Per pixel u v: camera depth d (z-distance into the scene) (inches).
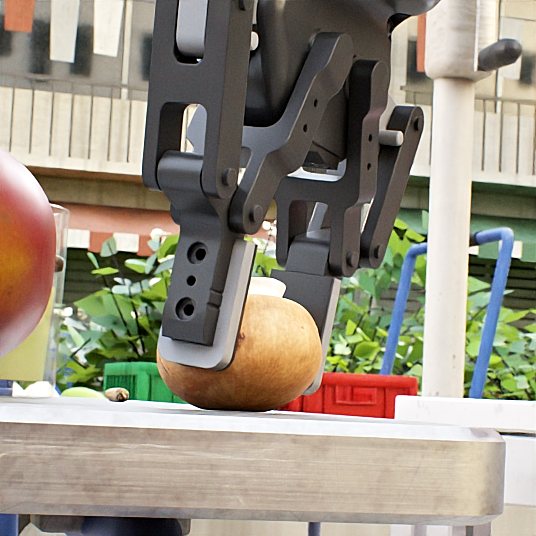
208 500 15.36
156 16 17.11
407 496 15.87
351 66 19.21
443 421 33.39
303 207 20.23
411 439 15.93
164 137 17.26
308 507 15.61
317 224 20.76
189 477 15.33
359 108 19.20
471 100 59.26
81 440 15.09
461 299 58.52
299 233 20.23
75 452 15.07
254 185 17.55
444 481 15.98
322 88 18.21
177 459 15.31
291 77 18.05
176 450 15.32
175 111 17.38
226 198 17.06
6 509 14.97
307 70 18.11
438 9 58.76
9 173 20.84
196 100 16.90
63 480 15.02
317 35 18.36
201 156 17.05
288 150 17.75
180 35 16.97
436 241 58.69
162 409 17.63
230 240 17.64
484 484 16.20
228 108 16.86
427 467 15.95
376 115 19.46
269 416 15.98
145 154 17.24
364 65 19.17
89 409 15.38
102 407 16.67
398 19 20.25
